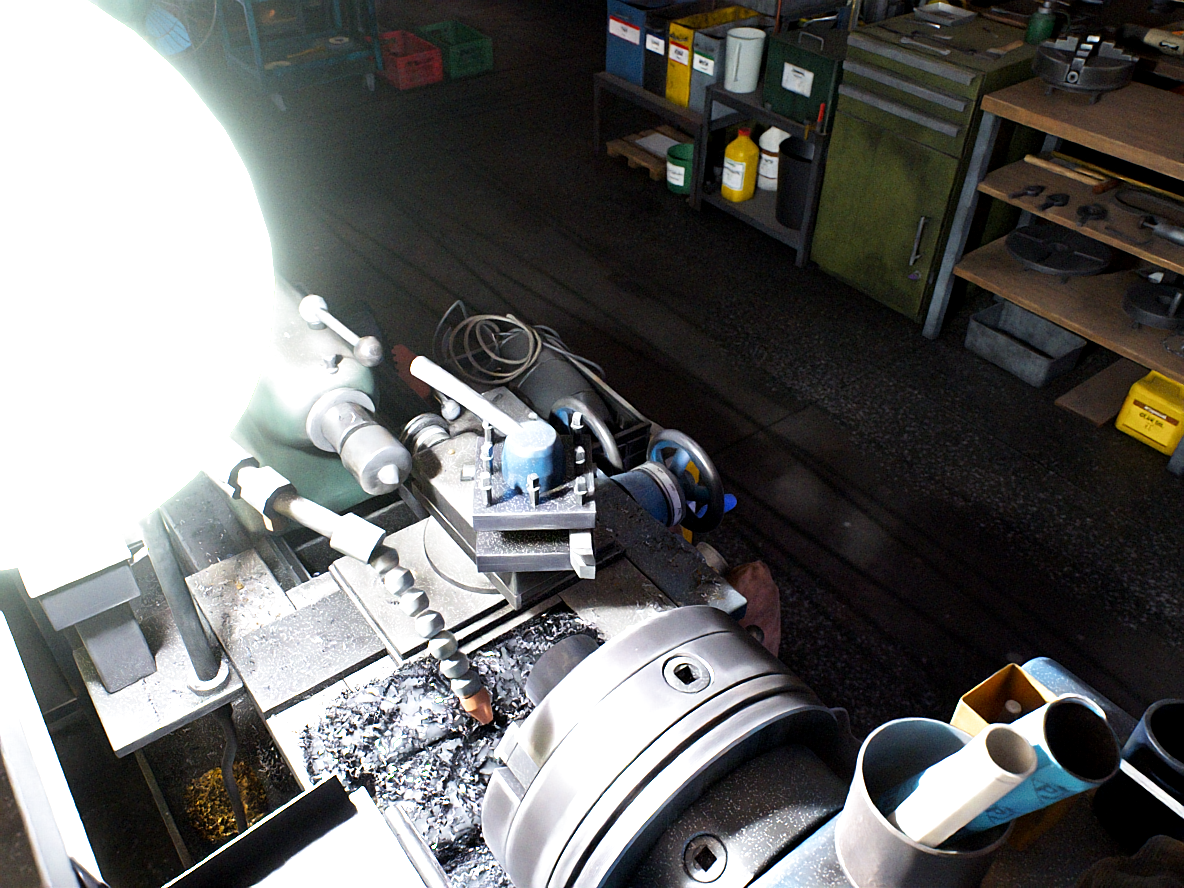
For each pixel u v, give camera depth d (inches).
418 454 43.76
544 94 194.72
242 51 187.14
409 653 38.40
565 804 24.70
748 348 126.18
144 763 52.54
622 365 122.93
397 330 128.50
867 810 18.55
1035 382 119.84
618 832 23.74
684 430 112.98
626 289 137.25
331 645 39.13
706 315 132.21
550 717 25.74
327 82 198.13
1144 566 97.26
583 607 41.51
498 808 26.41
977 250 124.44
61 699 83.86
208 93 192.40
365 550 24.52
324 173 165.23
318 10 234.76
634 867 24.44
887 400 117.87
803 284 138.81
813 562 97.07
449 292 136.07
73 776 78.31
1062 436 112.90
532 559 37.18
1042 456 110.10
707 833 24.03
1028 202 110.66
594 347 125.97
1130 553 98.61
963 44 116.12
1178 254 101.56
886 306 134.45
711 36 147.08
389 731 34.69
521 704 37.37
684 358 124.27
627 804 24.01
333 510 46.88
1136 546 99.38
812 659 87.86
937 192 118.84
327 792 28.41
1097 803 21.19
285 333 42.93
